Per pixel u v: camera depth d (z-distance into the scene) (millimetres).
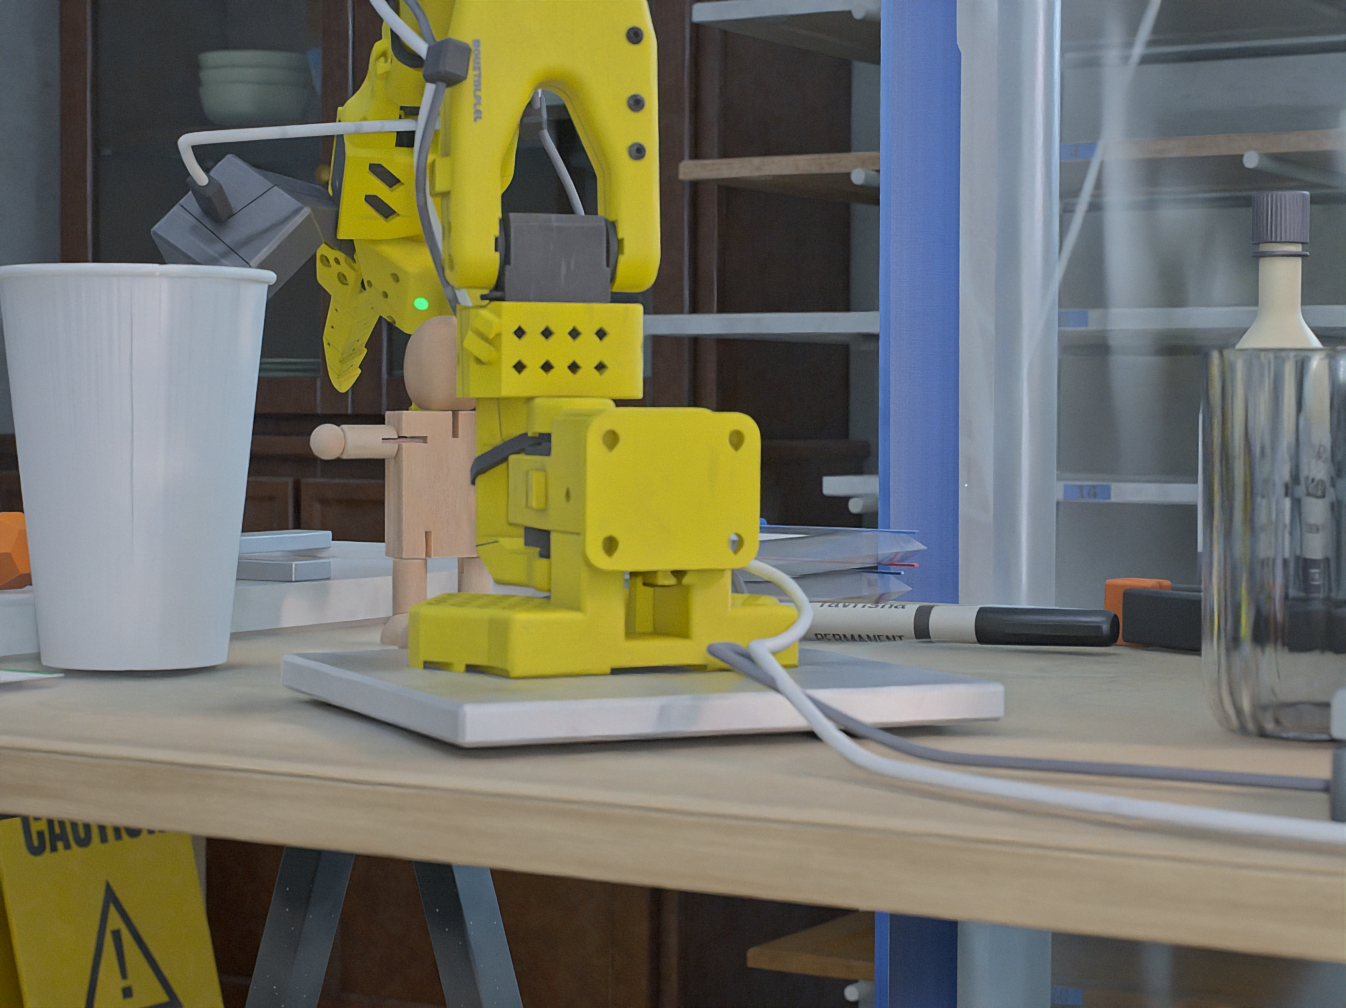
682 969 3161
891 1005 1330
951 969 1313
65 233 3725
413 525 964
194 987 2991
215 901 3480
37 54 3864
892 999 1330
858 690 720
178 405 861
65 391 858
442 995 3307
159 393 858
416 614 767
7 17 3813
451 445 970
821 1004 3445
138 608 865
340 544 1346
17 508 3636
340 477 3383
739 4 2903
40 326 859
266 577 1064
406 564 966
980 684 735
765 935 3321
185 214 983
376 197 1008
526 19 824
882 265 1324
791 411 3385
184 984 2979
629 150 830
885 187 1325
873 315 2722
